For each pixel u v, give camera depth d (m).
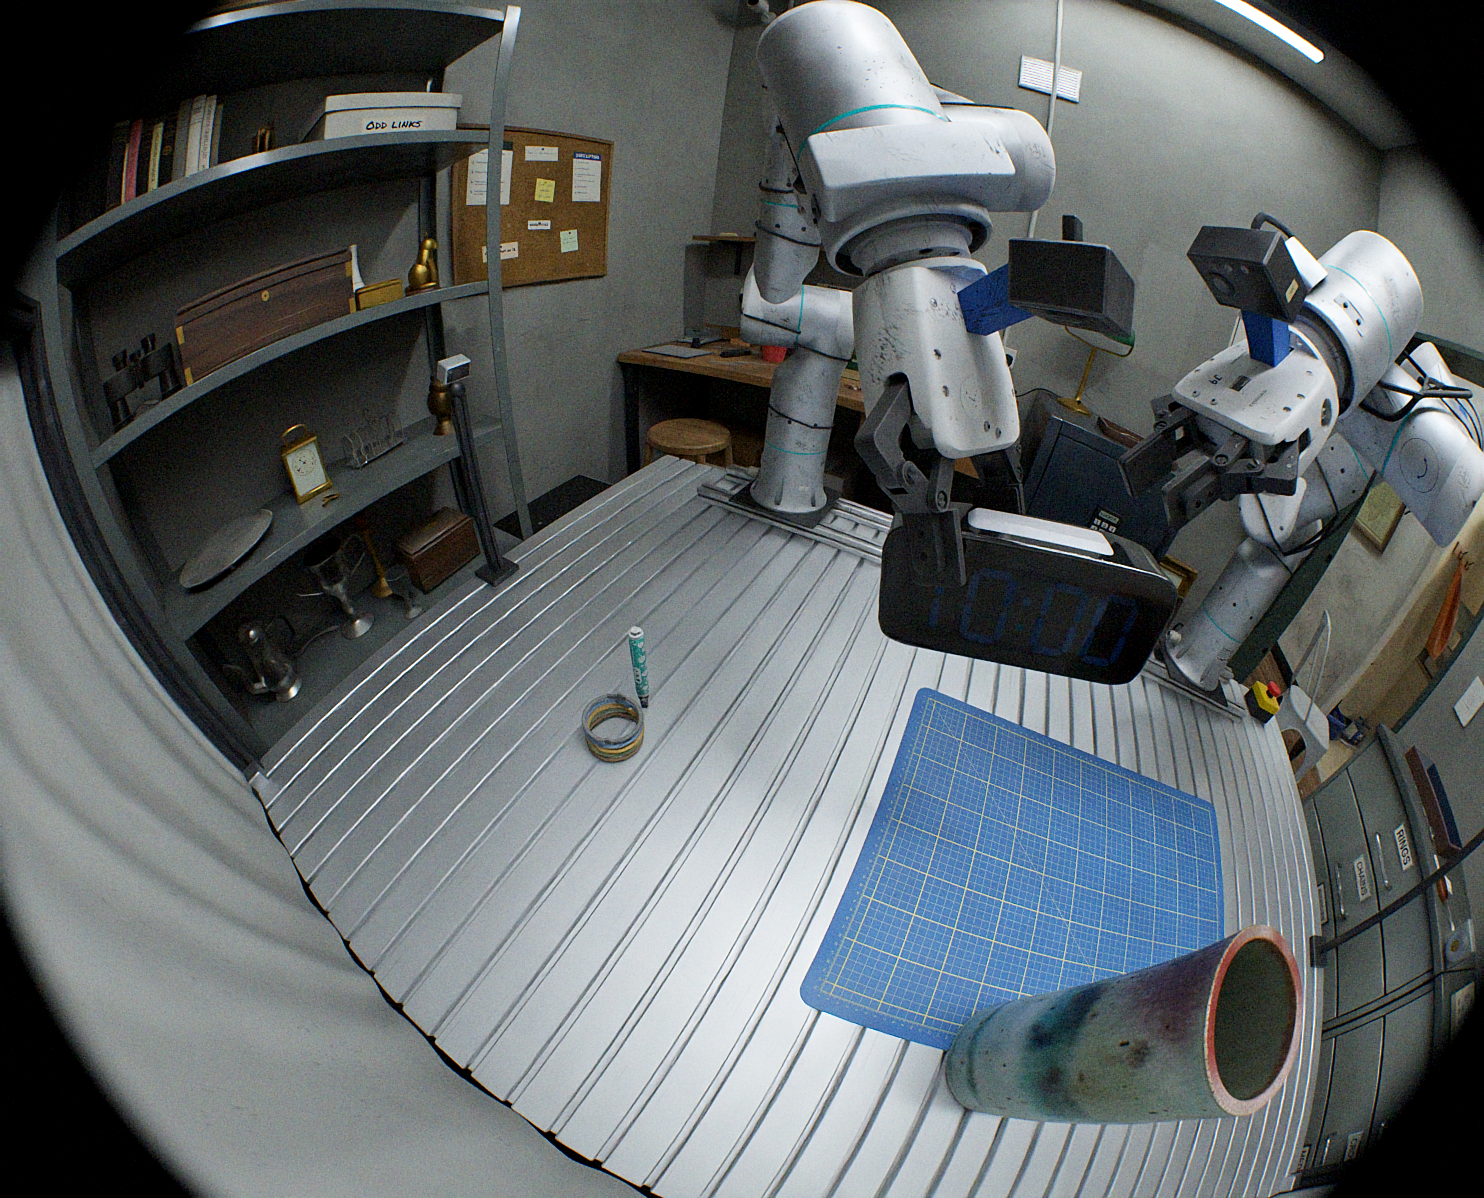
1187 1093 0.069
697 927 0.391
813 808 0.505
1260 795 0.486
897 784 0.520
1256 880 0.367
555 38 0.543
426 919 0.326
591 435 1.714
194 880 0.116
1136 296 1.098
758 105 1.210
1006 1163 0.177
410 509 1.106
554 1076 0.244
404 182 0.577
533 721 0.532
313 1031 0.116
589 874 0.406
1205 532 1.418
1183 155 0.608
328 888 0.307
